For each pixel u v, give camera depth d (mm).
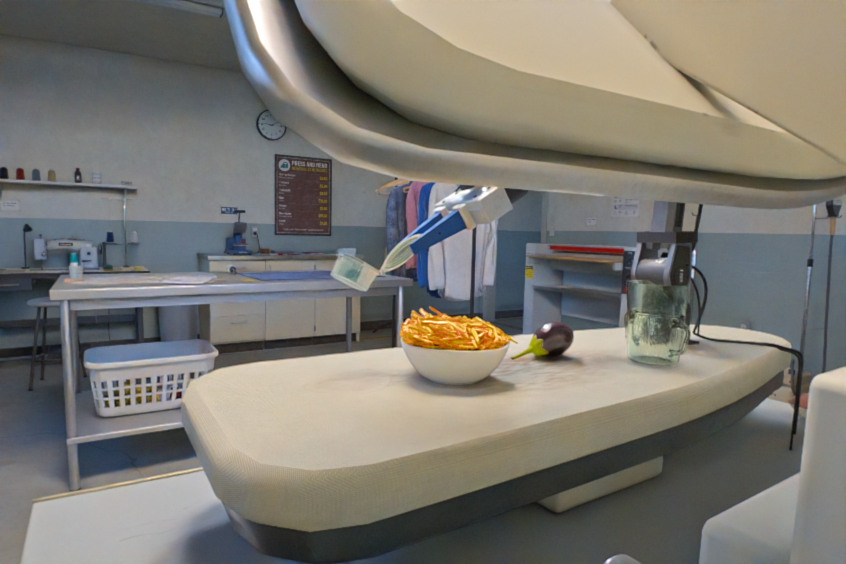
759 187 567
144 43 4339
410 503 441
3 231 4254
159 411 2538
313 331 5171
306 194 5590
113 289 2182
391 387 636
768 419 1085
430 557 601
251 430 488
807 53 406
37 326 3570
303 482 402
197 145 4983
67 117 4413
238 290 2456
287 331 5031
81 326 4617
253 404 561
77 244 4229
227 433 479
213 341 4678
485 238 3238
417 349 627
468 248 3191
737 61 452
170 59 4754
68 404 2160
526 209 7263
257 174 5306
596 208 5315
